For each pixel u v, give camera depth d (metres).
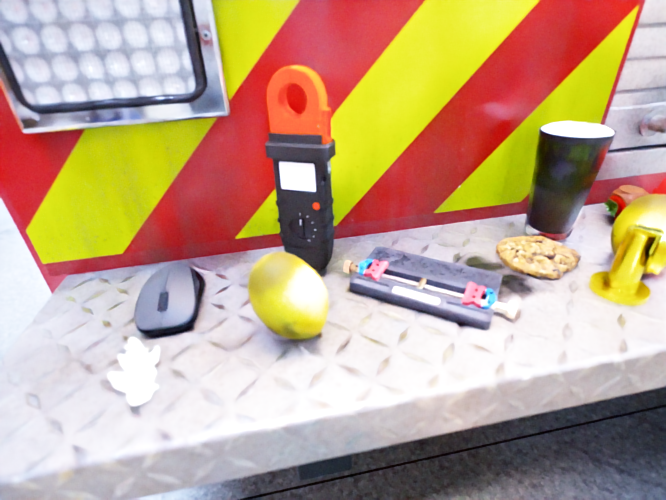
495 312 0.366
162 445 0.261
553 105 0.483
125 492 0.275
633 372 0.323
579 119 0.500
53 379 0.320
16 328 1.253
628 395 0.902
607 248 0.460
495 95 0.462
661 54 0.495
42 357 0.344
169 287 0.373
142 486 0.276
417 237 0.511
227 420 0.275
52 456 0.258
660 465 0.756
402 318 0.365
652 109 0.524
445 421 0.307
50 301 0.423
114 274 0.468
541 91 0.470
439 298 0.368
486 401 0.304
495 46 0.432
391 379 0.300
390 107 0.445
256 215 0.483
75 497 0.268
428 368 0.308
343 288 0.415
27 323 1.274
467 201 0.532
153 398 0.296
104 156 0.413
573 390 0.320
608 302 0.370
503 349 0.322
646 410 0.868
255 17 0.375
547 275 0.407
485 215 0.552
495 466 0.771
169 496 0.753
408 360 0.317
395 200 0.510
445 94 0.449
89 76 0.344
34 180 0.412
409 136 0.468
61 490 0.261
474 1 0.404
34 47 0.326
